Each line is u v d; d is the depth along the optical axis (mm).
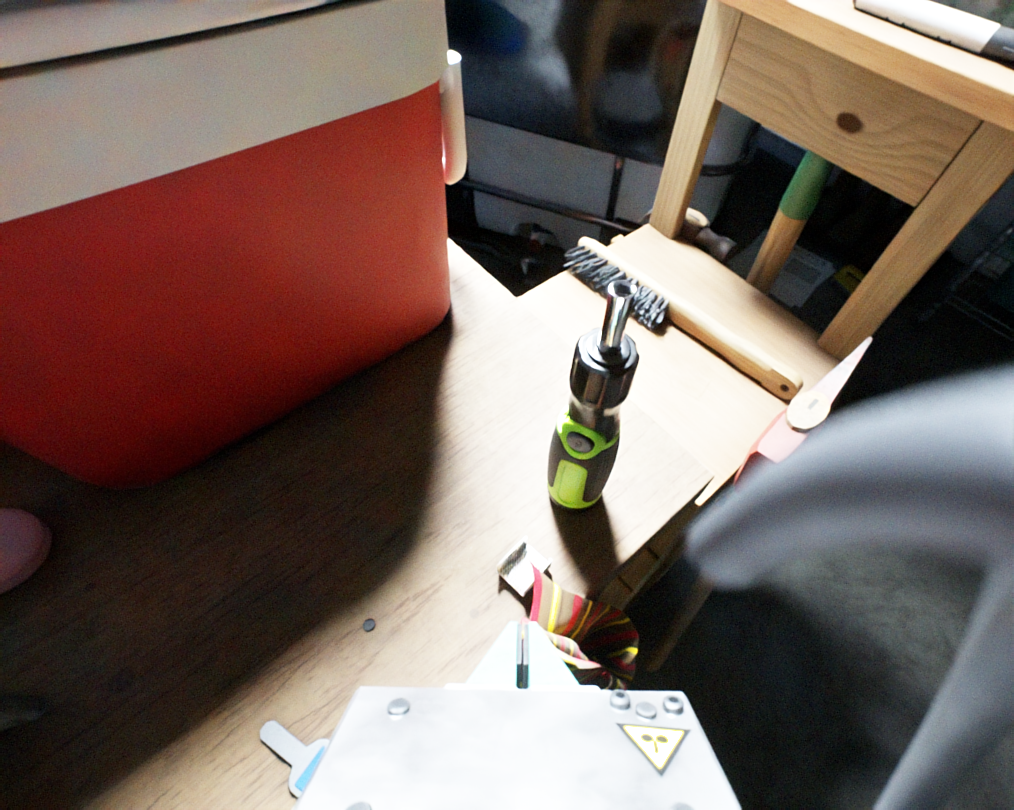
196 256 243
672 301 554
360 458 350
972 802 1031
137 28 169
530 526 333
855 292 509
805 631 1183
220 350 287
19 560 289
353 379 384
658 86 1098
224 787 251
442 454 356
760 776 1026
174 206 223
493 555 321
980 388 1621
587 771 123
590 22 1050
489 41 1143
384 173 281
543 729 136
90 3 161
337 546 317
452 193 1544
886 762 1055
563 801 114
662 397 520
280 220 259
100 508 319
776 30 440
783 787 1019
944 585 1266
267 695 272
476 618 300
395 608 300
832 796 1017
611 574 321
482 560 319
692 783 120
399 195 297
